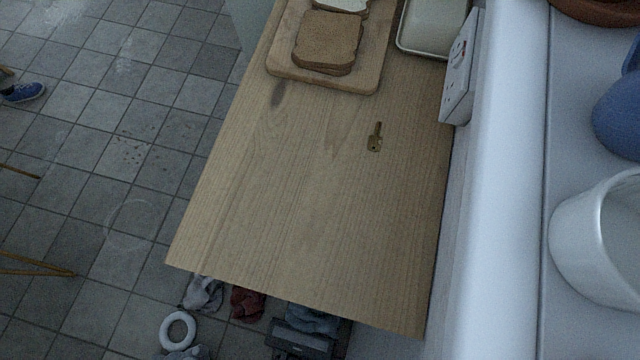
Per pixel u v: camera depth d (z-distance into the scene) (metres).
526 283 0.208
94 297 1.184
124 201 1.313
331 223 0.443
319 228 0.440
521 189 0.230
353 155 0.478
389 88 0.518
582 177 0.233
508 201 0.227
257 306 1.131
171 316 1.133
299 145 0.484
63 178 1.348
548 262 0.212
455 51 0.432
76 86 1.507
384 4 0.557
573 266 0.193
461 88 0.381
